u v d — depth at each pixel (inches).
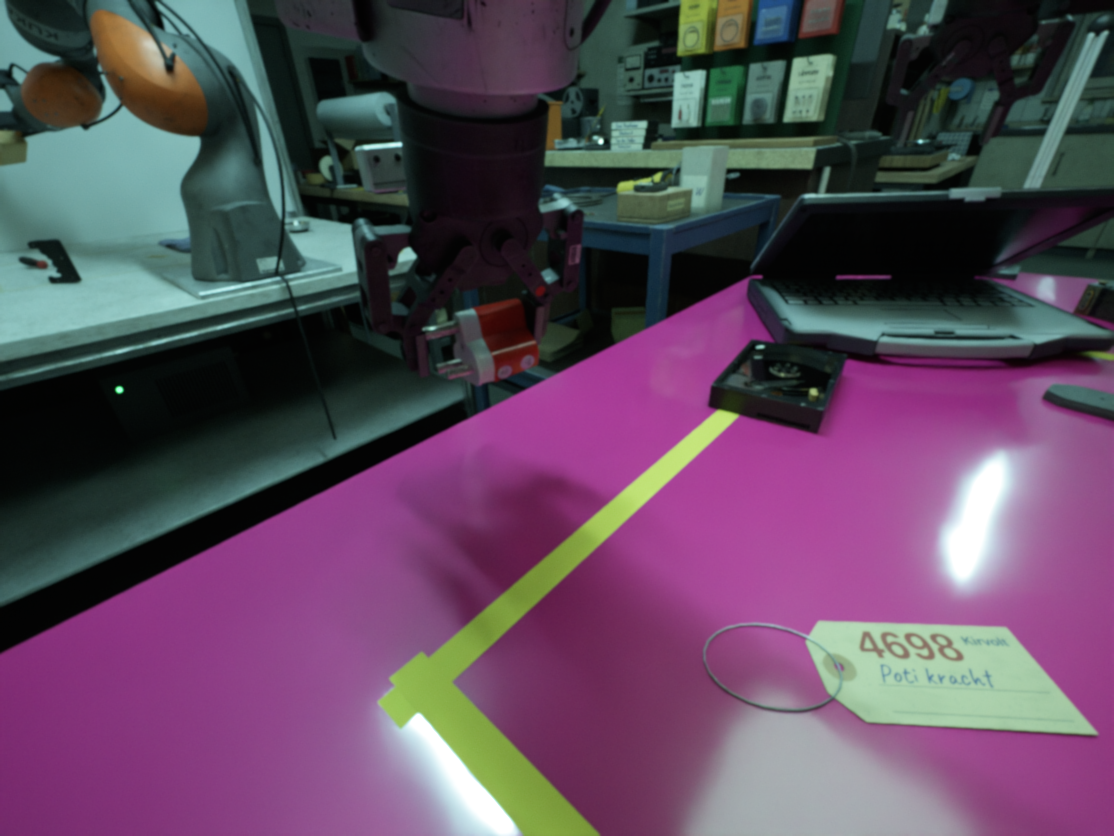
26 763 9.19
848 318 24.32
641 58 126.70
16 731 9.69
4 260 56.95
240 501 63.19
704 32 45.96
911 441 17.19
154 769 8.99
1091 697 9.55
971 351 21.48
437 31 7.37
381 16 7.57
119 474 52.98
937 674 9.94
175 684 10.37
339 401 66.06
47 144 61.39
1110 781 8.37
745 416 19.05
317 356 80.25
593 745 9.03
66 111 48.52
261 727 9.54
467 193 9.50
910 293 27.36
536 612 11.56
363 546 13.65
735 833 7.87
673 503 14.76
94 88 50.31
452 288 11.52
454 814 8.20
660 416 19.27
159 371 57.66
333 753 9.08
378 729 9.42
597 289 64.23
